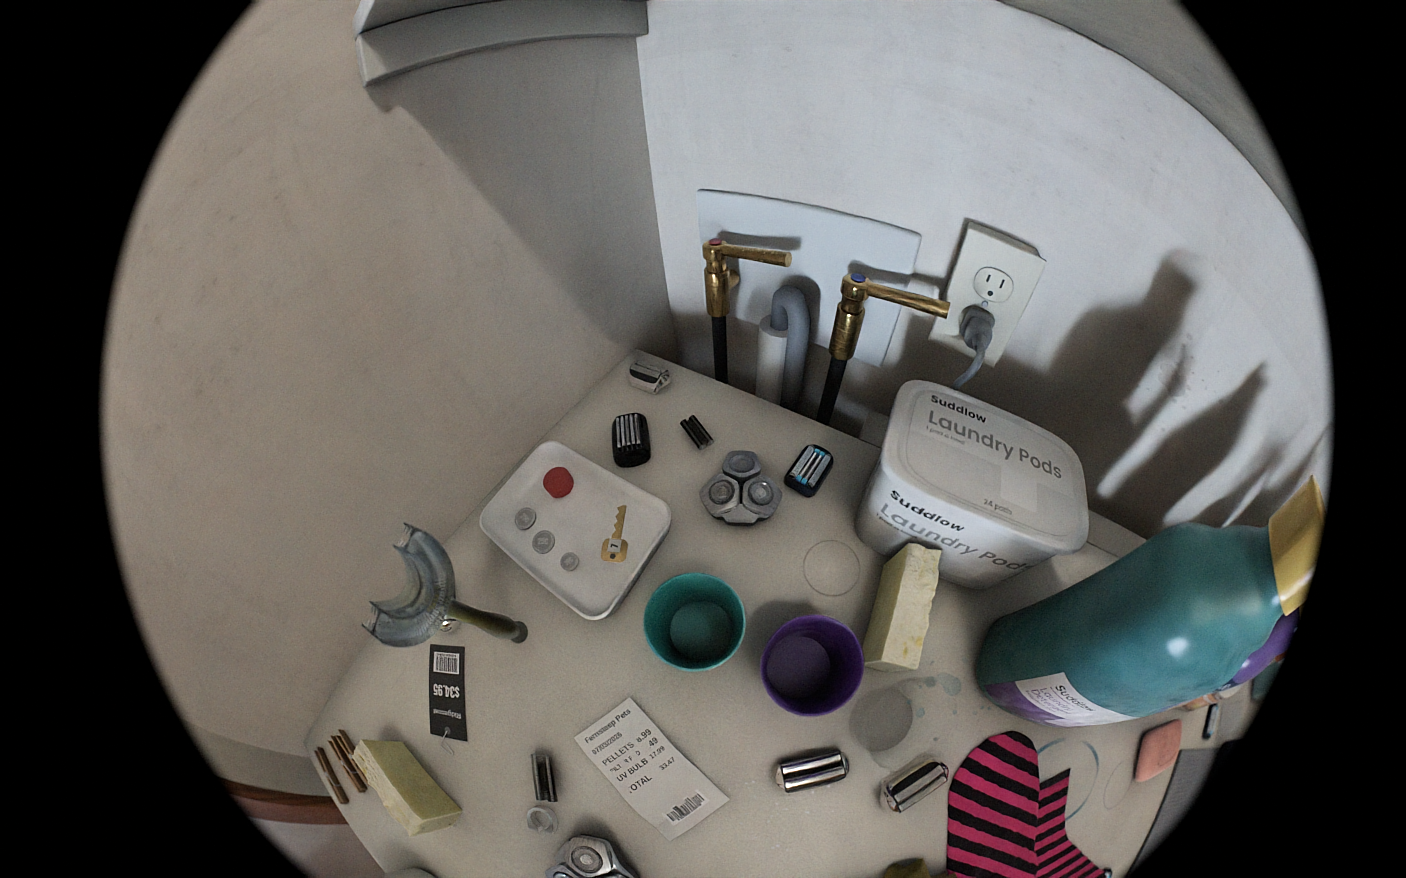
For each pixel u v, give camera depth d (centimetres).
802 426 38.4
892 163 23.8
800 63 21.1
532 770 16.9
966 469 20.6
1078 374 24.2
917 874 8.2
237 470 9.6
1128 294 16.6
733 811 15.6
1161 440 19.5
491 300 27.3
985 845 8.6
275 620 11.6
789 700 19.8
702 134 30.6
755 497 29.5
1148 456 21.5
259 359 10.6
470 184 20.7
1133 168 10.4
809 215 30.5
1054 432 29.5
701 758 18.7
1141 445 21.8
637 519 31.8
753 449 36.8
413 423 24.2
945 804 13.1
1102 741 10.6
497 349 29.9
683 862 12.4
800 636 24.5
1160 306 14.5
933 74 16.5
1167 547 7.5
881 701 20.4
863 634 24.2
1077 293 20.3
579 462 34.7
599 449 37.5
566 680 22.4
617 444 35.6
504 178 23.0
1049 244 19.8
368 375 19.3
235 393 9.1
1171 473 19.5
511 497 32.7
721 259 34.9
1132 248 14.3
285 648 12.0
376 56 7.9
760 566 28.8
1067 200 16.5
